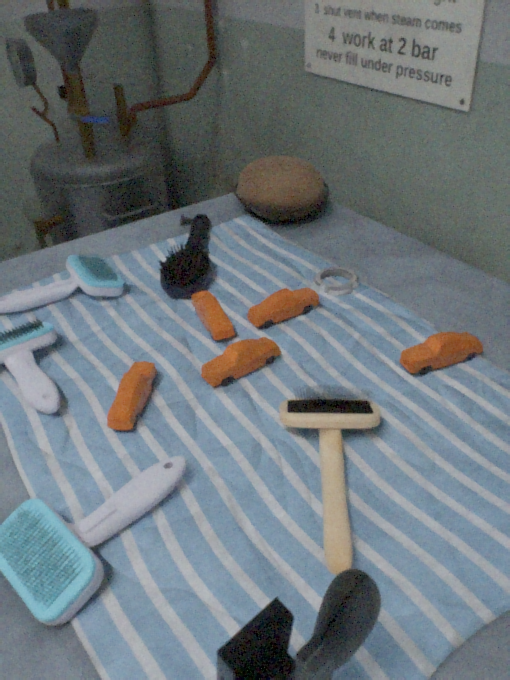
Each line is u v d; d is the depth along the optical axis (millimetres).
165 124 1634
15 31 1344
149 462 568
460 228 911
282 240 927
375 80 942
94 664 417
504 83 768
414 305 763
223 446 580
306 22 1026
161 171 1284
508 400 610
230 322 713
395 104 931
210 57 1257
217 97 1361
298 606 444
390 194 1010
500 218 845
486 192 849
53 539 466
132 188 1209
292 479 542
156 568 476
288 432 591
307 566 471
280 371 669
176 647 424
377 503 516
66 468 567
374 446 570
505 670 401
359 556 475
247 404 627
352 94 1001
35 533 475
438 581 454
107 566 480
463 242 916
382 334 714
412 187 963
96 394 653
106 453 581
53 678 413
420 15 831
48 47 1046
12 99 1403
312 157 1150
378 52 917
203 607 448
